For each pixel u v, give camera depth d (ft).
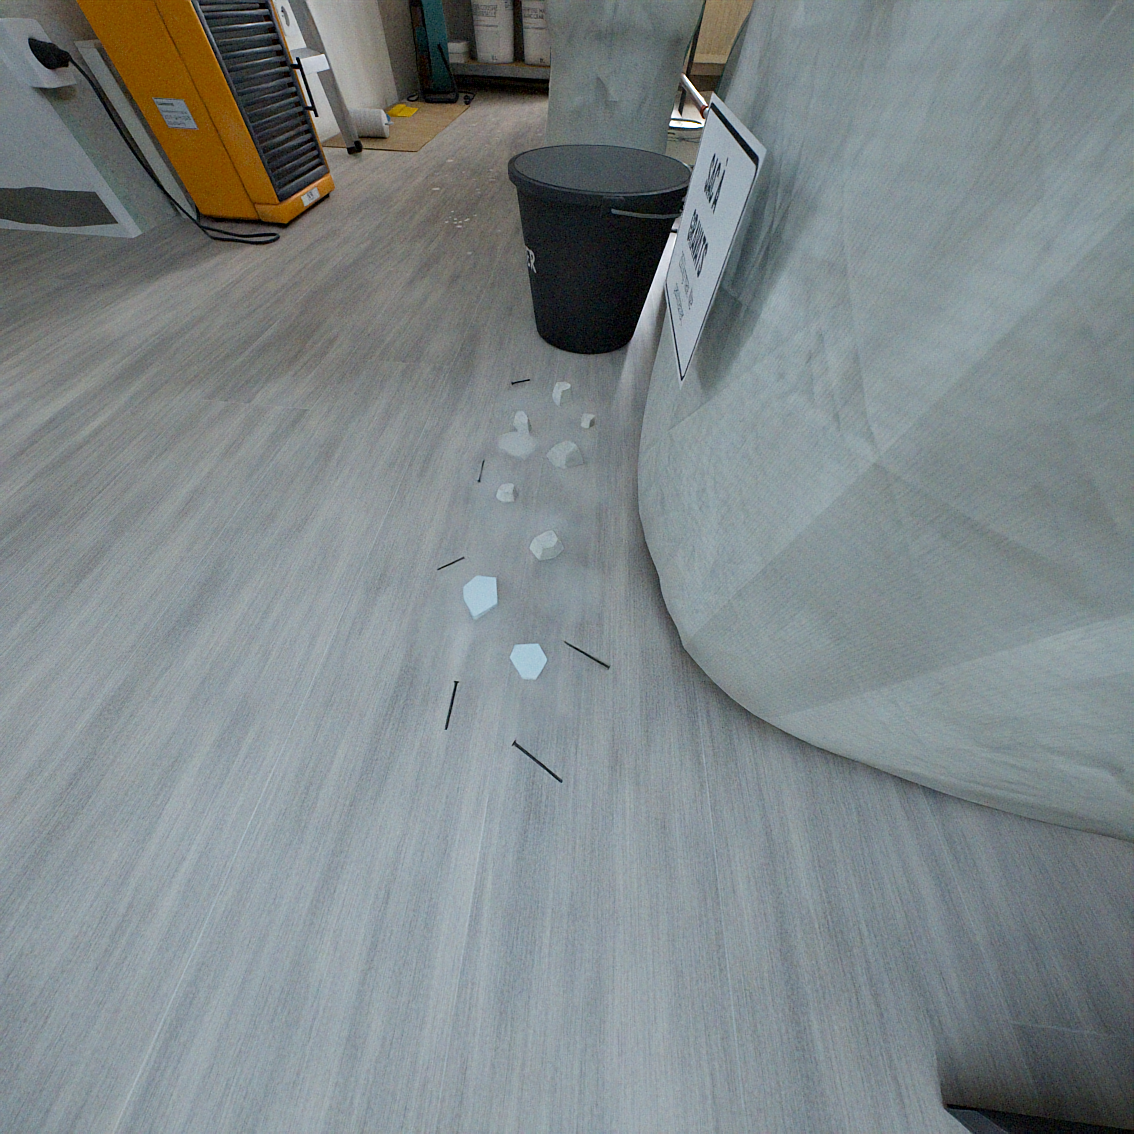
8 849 0.956
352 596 1.371
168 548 1.464
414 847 0.979
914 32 0.394
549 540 1.461
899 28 0.414
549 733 1.137
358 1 5.567
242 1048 0.789
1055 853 1.008
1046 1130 0.736
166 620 1.302
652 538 1.216
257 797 1.030
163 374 2.089
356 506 1.605
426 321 2.490
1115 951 0.906
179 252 2.991
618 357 2.308
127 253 2.955
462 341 2.363
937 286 0.394
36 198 2.960
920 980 0.870
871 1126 0.756
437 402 2.015
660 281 2.929
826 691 0.714
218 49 2.673
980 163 0.348
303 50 3.989
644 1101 0.765
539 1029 0.814
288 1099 0.755
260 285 2.713
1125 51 0.269
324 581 1.402
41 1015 0.807
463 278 2.866
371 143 5.065
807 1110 0.764
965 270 0.372
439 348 2.311
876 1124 0.757
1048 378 0.345
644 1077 0.782
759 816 1.036
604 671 1.245
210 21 2.595
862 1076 0.790
